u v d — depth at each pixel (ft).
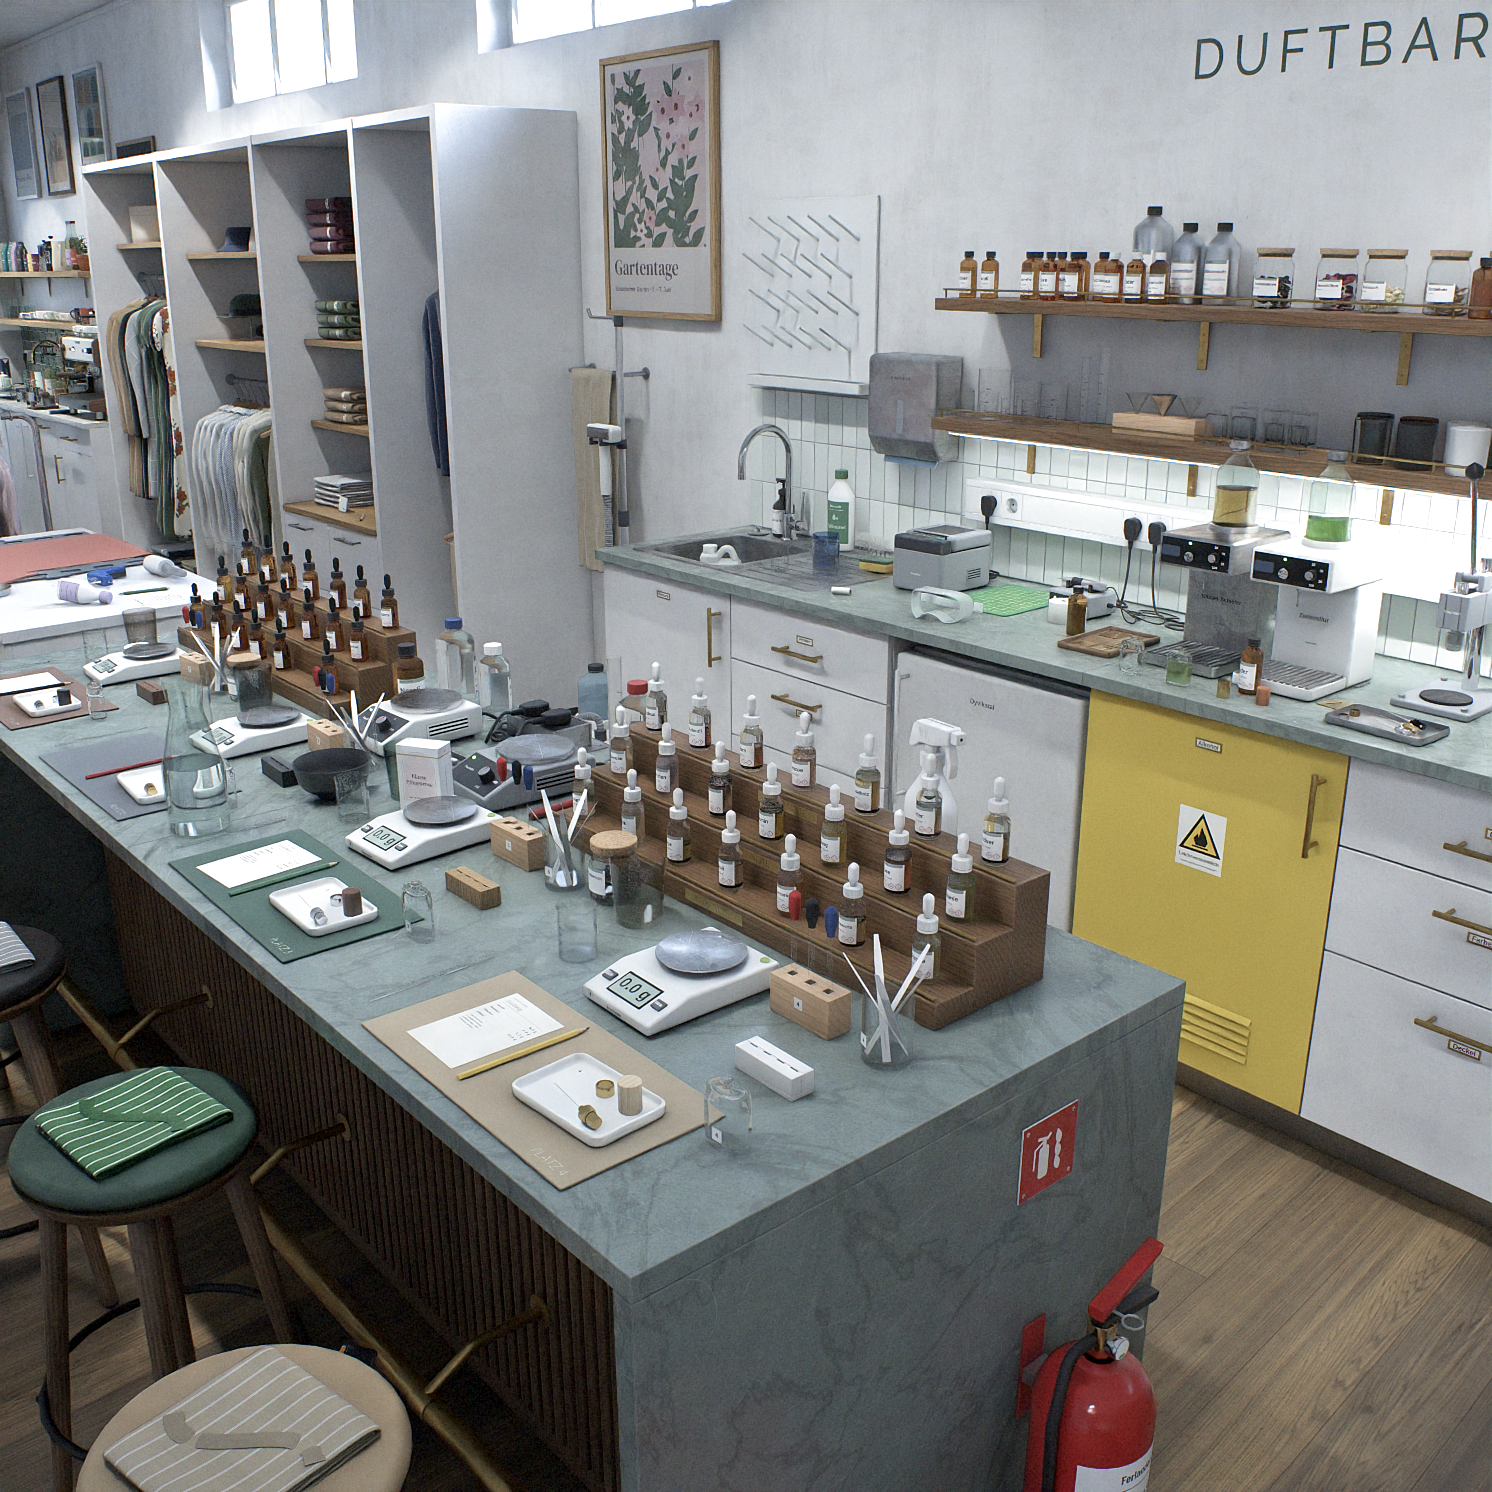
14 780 10.882
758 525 15.210
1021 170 12.209
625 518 15.681
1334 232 10.287
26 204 32.793
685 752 7.153
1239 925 9.827
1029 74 11.938
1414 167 9.757
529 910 6.601
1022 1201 5.504
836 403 14.415
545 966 6.084
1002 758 11.170
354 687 9.381
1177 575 11.869
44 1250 6.509
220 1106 6.580
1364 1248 8.951
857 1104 5.089
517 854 7.043
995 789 5.776
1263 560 9.680
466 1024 5.597
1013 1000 5.788
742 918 6.339
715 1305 4.503
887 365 13.305
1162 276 10.799
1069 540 12.622
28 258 31.769
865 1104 5.088
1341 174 10.153
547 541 17.804
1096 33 11.382
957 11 12.343
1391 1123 9.243
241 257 20.802
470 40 17.946
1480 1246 8.938
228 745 8.561
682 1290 4.386
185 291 22.481
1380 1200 9.409
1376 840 8.931
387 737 8.556
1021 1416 5.943
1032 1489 5.674
